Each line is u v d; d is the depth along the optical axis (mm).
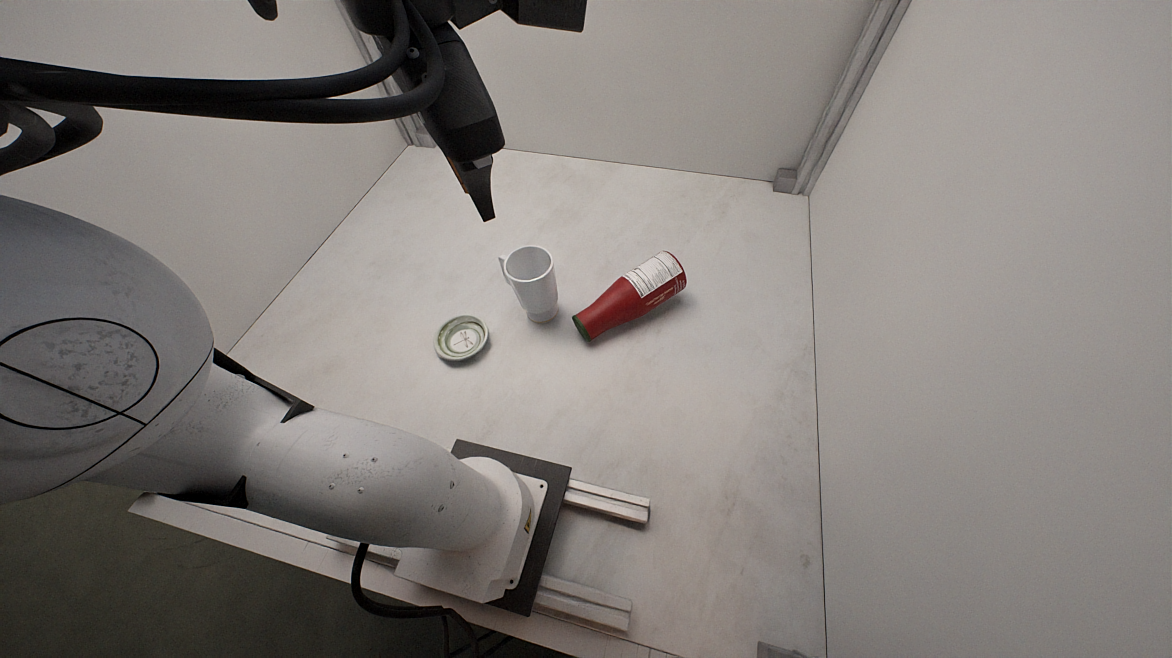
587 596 440
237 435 242
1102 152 243
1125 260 219
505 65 785
